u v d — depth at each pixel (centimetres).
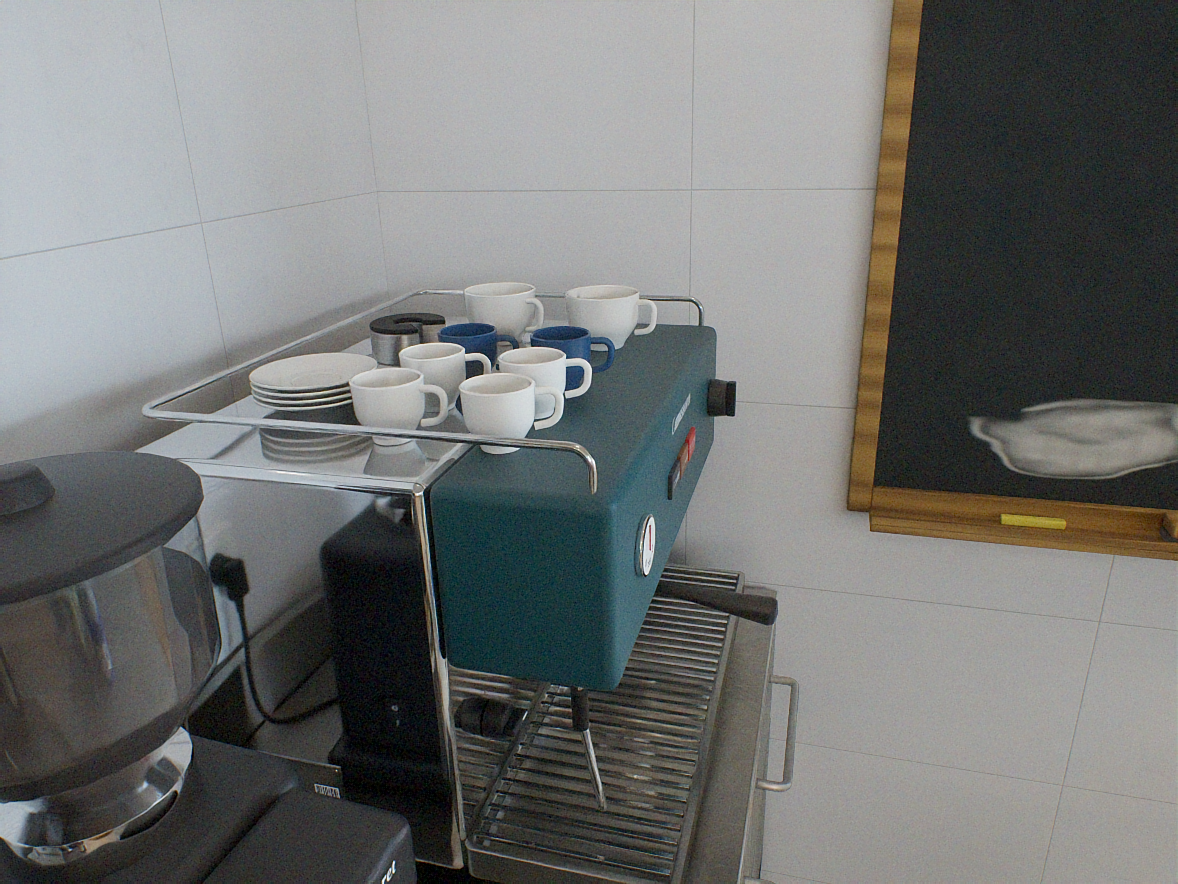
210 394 96.4
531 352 79.7
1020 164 102.5
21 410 73.7
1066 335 107.9
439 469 67.8
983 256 107.2
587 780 84.3
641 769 86.0
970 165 104.0
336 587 70.1
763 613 90.3
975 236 106.7
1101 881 136.5
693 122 112.2
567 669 66.6
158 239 87.3
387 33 119.0
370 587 69.1
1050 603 122.4
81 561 40.0
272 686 76.4
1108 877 135.9
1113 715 125.9
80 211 78.0
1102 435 110.9
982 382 112.7
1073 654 124.2
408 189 126.4
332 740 76.8
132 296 84.6
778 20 105.3
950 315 110.8
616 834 78.3
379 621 70.2
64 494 45.6
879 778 140.9
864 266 112.8
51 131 74.6
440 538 65.5
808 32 104.8
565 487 63.1
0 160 70.2
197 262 92.9
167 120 87.3
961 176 104.7
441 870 84.3
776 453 125.5
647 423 75.7
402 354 79.2
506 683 85.8
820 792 145.2
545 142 118.4
